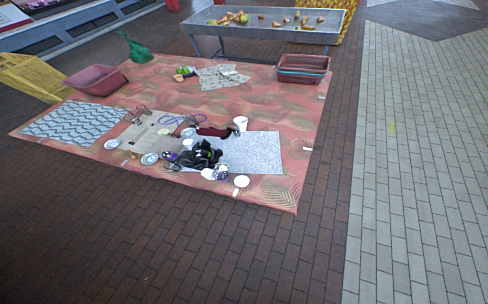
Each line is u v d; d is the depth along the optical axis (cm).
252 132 94.6
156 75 135.9
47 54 346.6
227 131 91.8
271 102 109.7
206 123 101.1
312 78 112.4
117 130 101.2
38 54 335.5
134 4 466.0
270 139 91.0
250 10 233.8
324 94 111.9
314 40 180.1
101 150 92.6
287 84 120.4
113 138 97.5
